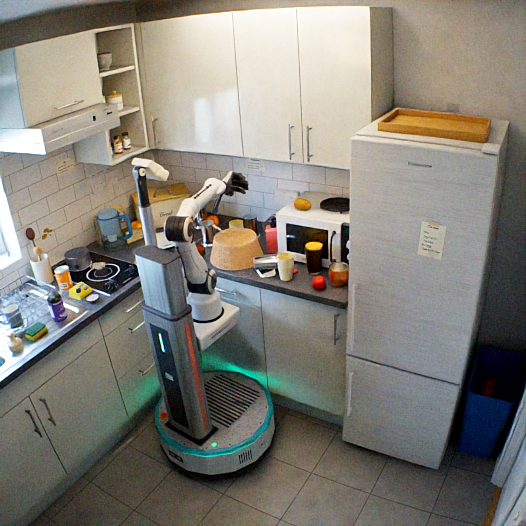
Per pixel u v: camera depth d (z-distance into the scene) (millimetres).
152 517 2208
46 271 2461
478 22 1898
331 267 2331
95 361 2340
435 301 1909
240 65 2248
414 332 2024
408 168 1733
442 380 2070
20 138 2075
